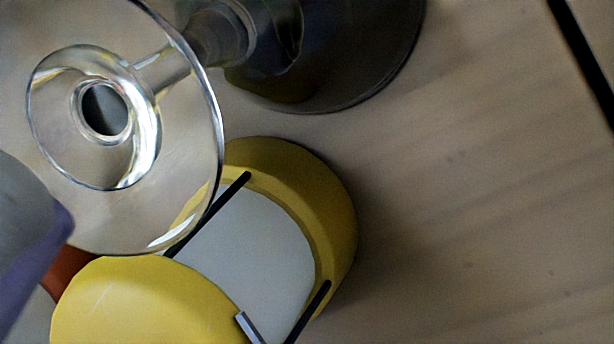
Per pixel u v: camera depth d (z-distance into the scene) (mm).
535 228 393
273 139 412
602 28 350
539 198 387
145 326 315
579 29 392
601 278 391
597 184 376
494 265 407
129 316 316
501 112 378
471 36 370
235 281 339
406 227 414
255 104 416
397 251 421
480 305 417
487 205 396
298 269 373
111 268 323
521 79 370
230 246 349
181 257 337
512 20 361
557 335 410
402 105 392
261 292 347
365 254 427
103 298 319
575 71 361
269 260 357
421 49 379
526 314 411
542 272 400
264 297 347
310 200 387
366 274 431
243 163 391
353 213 413
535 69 366
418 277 422
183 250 340
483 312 418
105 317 320
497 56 369
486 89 376
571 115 368
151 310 313
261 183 384
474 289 415
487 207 397
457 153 392
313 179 398
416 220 411
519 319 413
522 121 376
